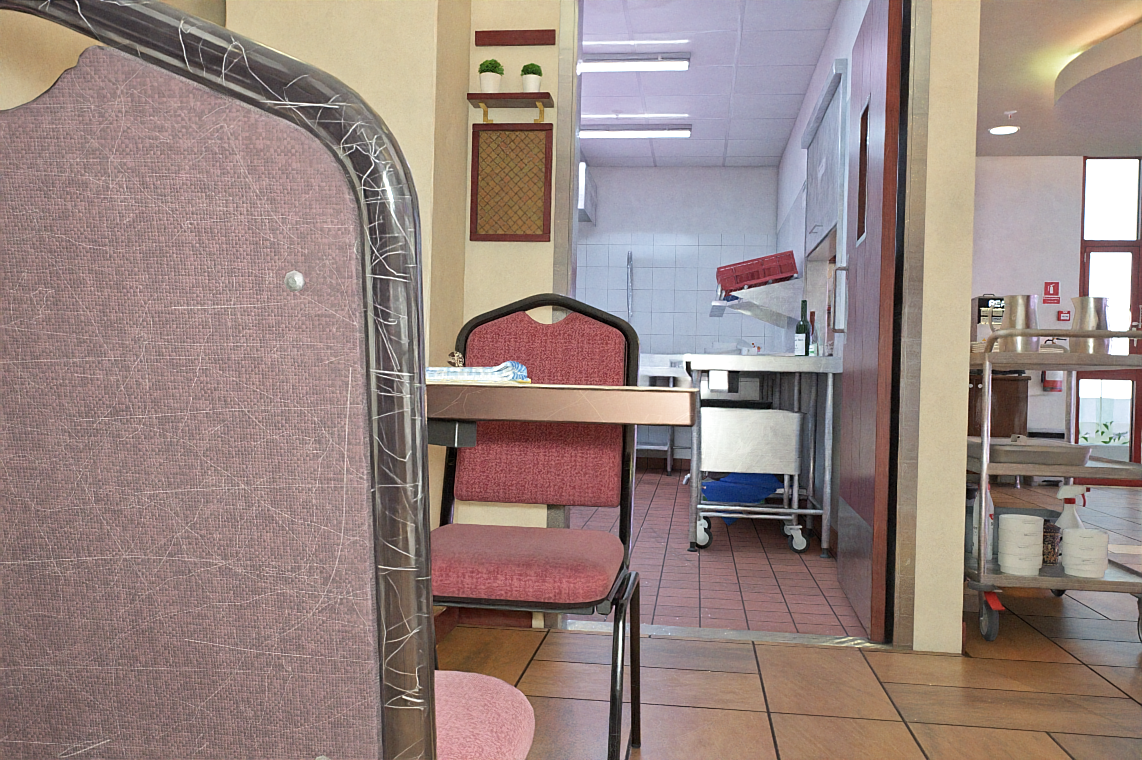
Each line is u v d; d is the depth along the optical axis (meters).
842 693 2.466
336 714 0.506
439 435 0.937
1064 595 3.750
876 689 2.507
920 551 2.896
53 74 2.341
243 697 0.510
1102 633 3.168
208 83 0.440
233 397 0.473
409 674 0.492
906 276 2.894
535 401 0.787
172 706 0.515
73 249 0.464
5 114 0.453
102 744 0.525
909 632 2.895
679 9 5.155
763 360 4.428
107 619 0.507
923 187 2.888
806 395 6.014
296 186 0.446
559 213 3.024
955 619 2.884
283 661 0.502
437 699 0.866
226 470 0.482
